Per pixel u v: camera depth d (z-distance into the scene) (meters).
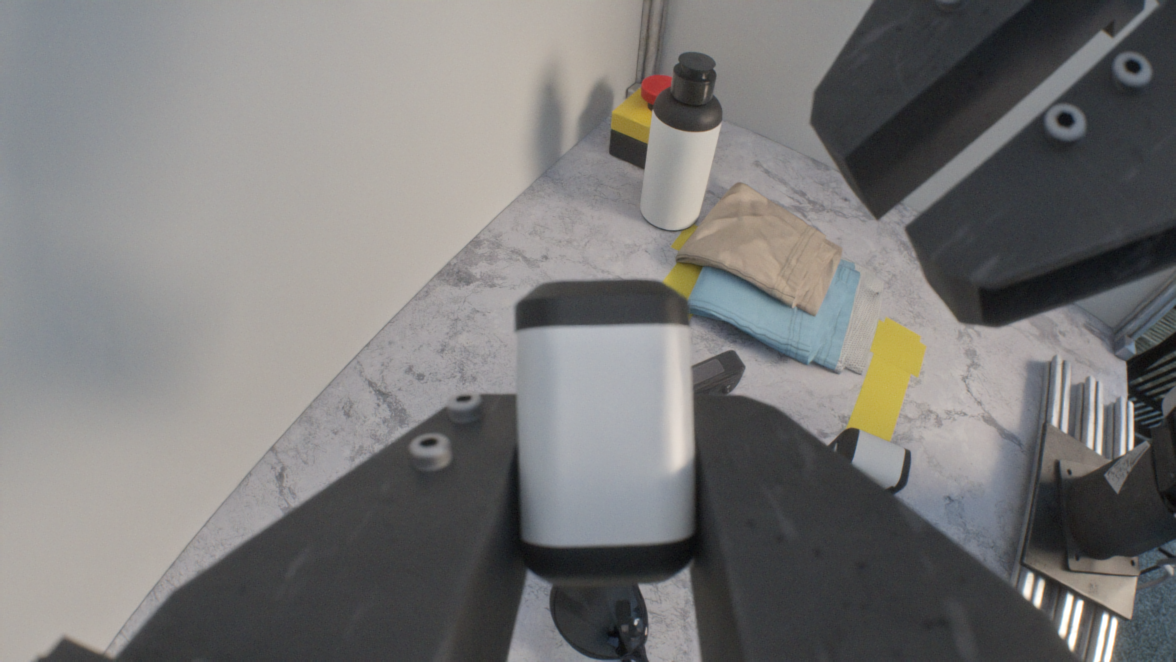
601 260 0.466
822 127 0.086
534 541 0.073
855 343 0.422
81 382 0.199
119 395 0.223
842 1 0.424
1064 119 0.057
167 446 0.265
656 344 0.076
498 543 0.068
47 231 0.159
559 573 0.072
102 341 0.204
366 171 0.324
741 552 0.057
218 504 0.323
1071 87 0.059
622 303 0.077
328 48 0.251
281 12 0.215
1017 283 0.078
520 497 0.077
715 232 0.465
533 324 0.077
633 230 0.488
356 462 0.355
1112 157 0.054
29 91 0.129
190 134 0.206
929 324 0.444
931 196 0.507
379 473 0.073
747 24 0.494
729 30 0.510
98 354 0.204
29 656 0.189
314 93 0.259
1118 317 0.441
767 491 0.068
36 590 0.193
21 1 0.109
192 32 0.181
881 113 0.079
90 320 0.194
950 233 0.068
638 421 0.075
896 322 0.443
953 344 0.432
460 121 0.380
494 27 0.356
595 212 0.498
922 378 0.412
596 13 0.457
